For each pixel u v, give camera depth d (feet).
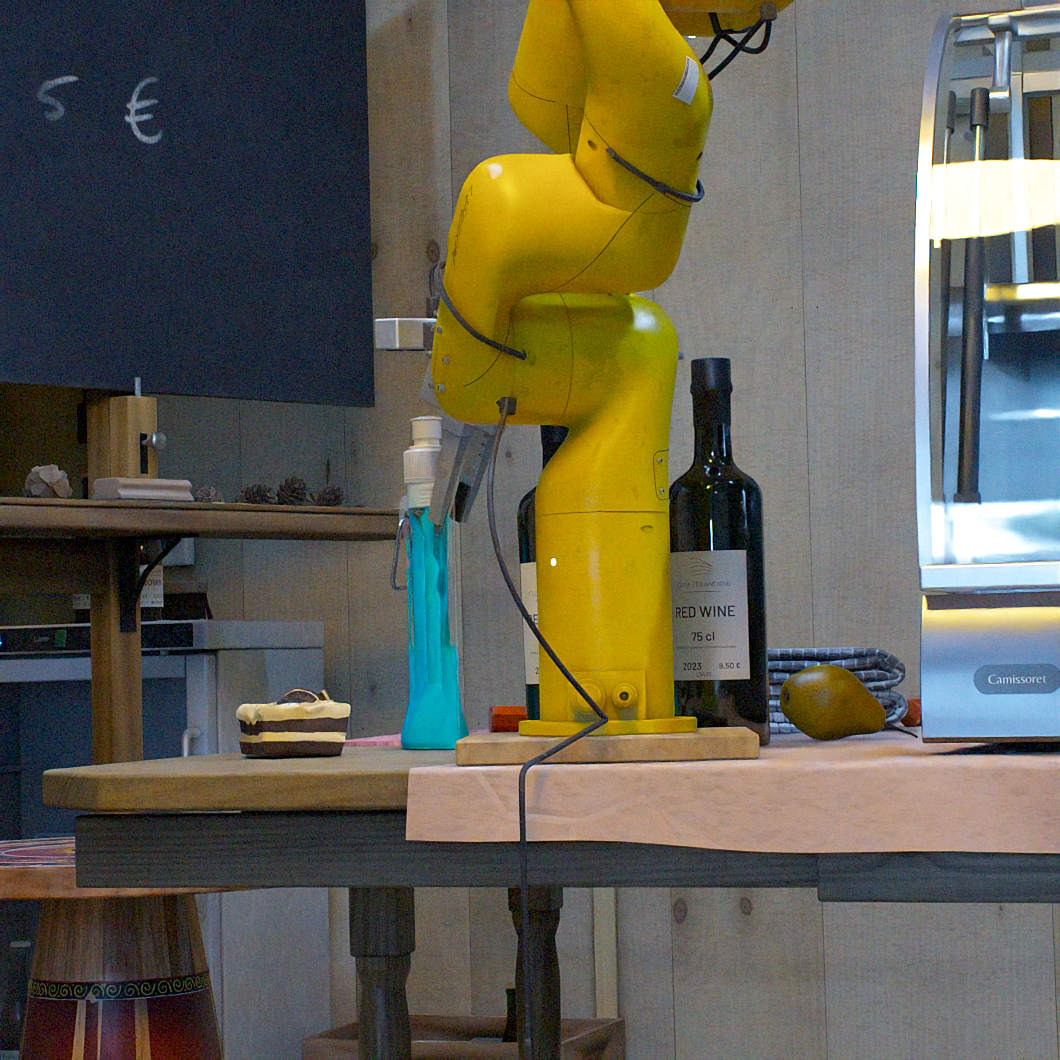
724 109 14.831
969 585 6.491
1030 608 6.485
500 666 15.080
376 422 15.346
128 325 12.448
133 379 12.452
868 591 14.503
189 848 6.924
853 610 14.522
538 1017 8.884
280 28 13.199
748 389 14.733
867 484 14.526
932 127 6.778
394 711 15.250
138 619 12.501
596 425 6.763
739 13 6.693
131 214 12.493
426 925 15.148
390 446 15.316
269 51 13.141
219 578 15.584
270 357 13.045
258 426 15.549
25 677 14.020
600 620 6.699
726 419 7.452
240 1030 13.948
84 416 12.623
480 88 15.241
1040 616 6.469
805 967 14.526
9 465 15.995
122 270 12.440
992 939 14.248
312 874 6.825
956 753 6.620
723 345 14.783
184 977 9.535
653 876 6.572
